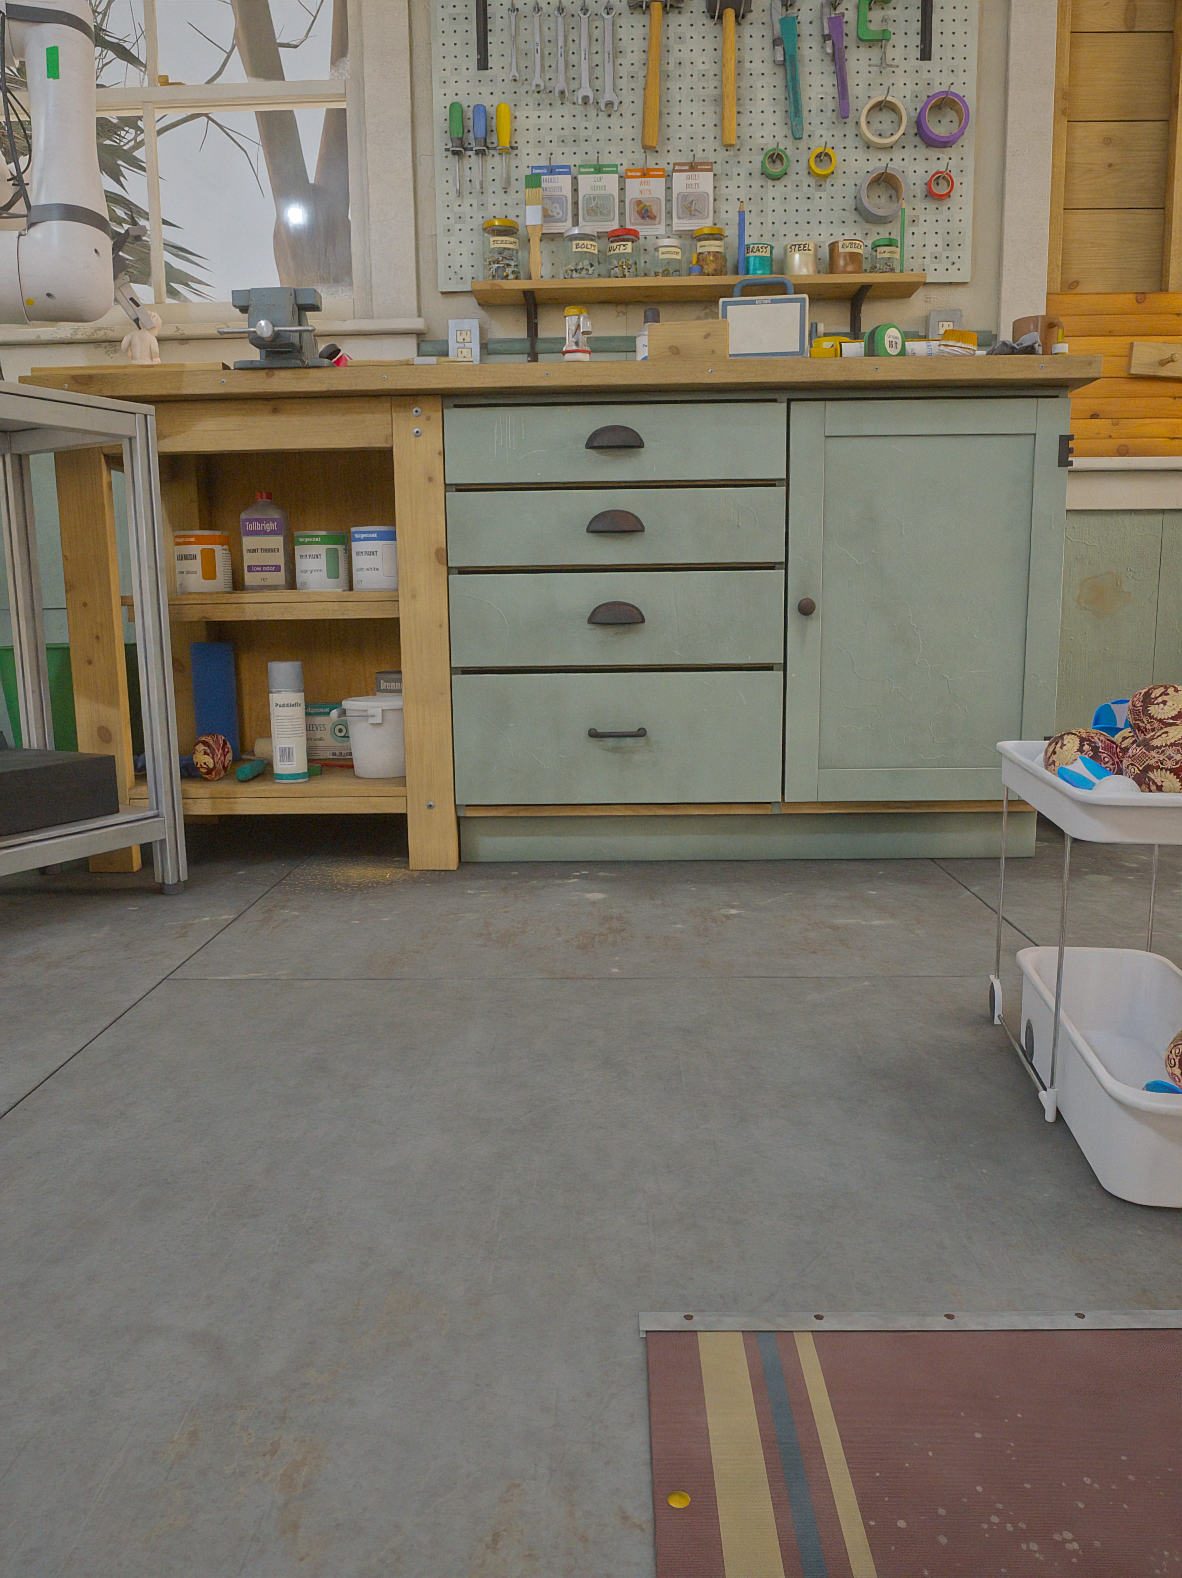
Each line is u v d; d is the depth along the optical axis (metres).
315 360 1.959
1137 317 2.525
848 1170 1.005
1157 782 0.994
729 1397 0.712
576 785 2.129
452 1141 1.071
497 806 2.161
